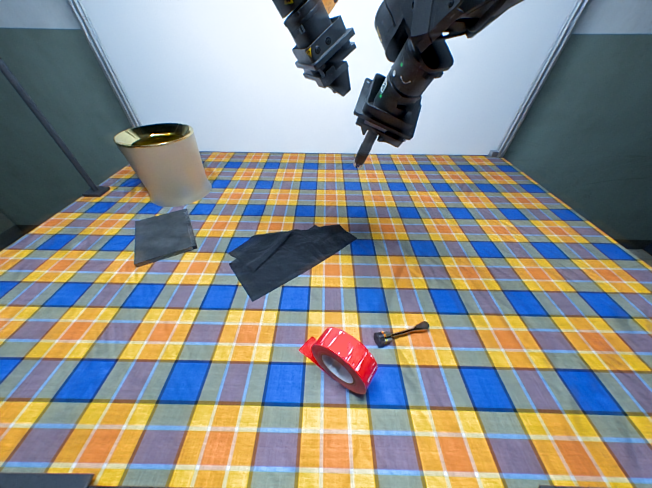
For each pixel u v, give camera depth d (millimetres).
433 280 582
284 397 397
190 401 392
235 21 844
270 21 842
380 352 452
